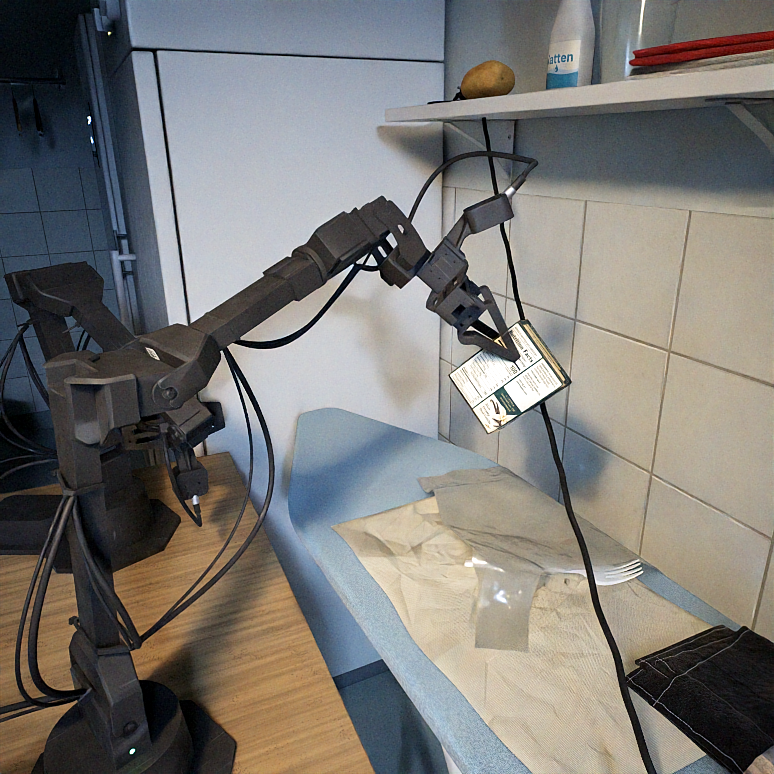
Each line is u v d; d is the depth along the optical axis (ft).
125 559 3.290
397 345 4.894
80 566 1.824
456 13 4.220
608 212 3.295
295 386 4.631
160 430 2.924
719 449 2.928
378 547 2.905
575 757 1.908
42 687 1.648
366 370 4.844
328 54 4.022
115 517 3.313
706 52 2.017
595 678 2.188
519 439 4.338
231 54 3.786
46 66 9.676
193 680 2.580
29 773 2.212
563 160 3.546
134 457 10.168
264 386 4.526
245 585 3.128
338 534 3.016
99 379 1.598
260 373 4.483
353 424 4.193
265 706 2.455
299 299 2.054
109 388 1.604
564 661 2.260
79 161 10.236
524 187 3.883
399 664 2.272
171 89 3.706
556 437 3.976
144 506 3.471
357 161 4.312
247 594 3.065
